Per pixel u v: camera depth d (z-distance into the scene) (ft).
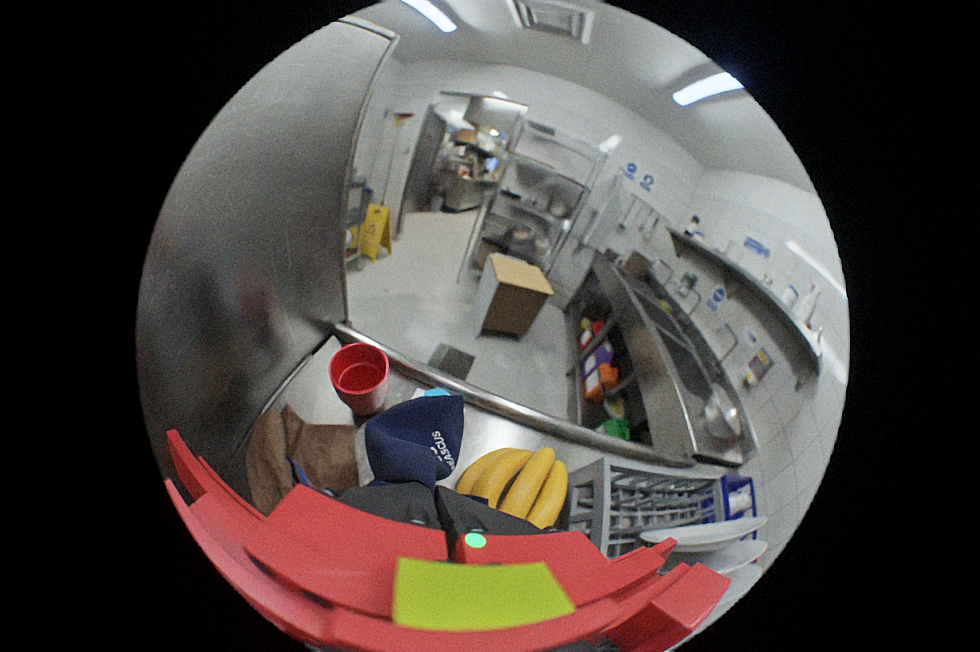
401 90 4.029
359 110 0.484
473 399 1.231
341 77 0.232
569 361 6.651
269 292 0.615
